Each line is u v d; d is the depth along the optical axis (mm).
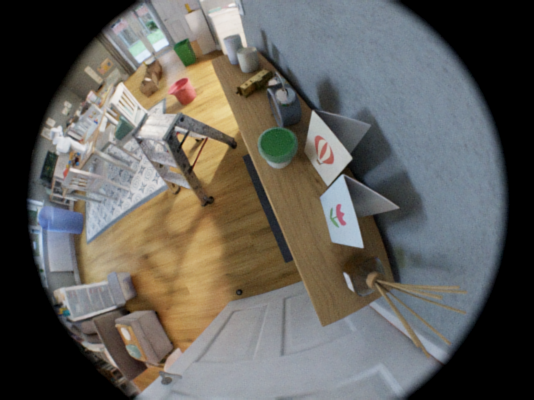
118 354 668
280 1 173
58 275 958
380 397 93
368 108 208
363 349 279
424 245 182
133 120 1138
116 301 1076
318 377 242
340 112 293
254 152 365
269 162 321
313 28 182
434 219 152
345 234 224
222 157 1506
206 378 300
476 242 74
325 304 280
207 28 1563
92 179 1047
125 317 964
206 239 1360
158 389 190
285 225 324
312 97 369
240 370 345
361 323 407
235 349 494
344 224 221
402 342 215
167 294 1287
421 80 88
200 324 1194
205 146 1560
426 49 53
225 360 423
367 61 145
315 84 318
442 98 75
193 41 2438
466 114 55
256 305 981
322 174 323
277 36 310
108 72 2021
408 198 202
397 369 142
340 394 157
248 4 276
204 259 1325
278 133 297
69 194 1034
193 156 1554
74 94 1570
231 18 1280
